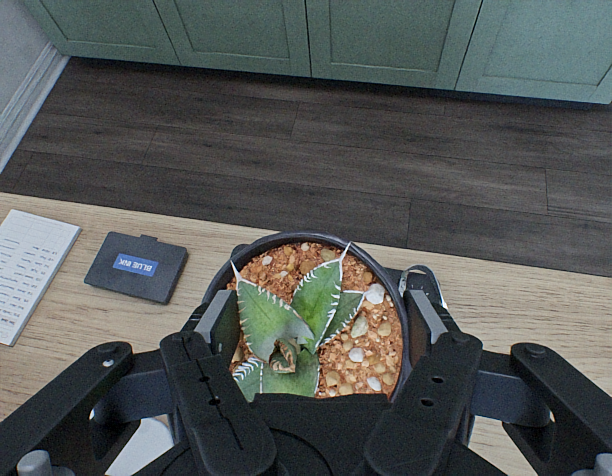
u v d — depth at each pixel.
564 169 1.403
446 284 0.467
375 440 0.072
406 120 1.532
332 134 1.524
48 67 1.703
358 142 1.501
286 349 0.147
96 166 1.521
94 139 1.578
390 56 1.391
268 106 1.600
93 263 0.487
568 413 0.092
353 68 1.454
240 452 0.070
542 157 1.429
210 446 0.071
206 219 1.397
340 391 0.162
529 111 1.518
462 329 0.444
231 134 1.551
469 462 0.078
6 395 0.441
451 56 1.340
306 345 0.166
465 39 1.277
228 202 1.422
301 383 0.159
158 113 1.617
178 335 0.121
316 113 1.571
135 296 0.476
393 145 1.487
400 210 1.370
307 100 1.602
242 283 0.163
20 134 1.597
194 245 0.506
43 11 1.477
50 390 0.098
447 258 0.480
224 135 1.550
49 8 1.470
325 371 0.166
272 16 1.337
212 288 0.177
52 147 1.572
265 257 0.179
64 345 0.461
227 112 1.599
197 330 0.129
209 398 0.087
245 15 1.351
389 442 0.072
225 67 1.558
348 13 1.279
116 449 0.110
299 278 0.174
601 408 0.092
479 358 0.113
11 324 0.468
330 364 0.166
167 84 1.682
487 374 0.114
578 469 0.089
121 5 1.404
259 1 1.297
